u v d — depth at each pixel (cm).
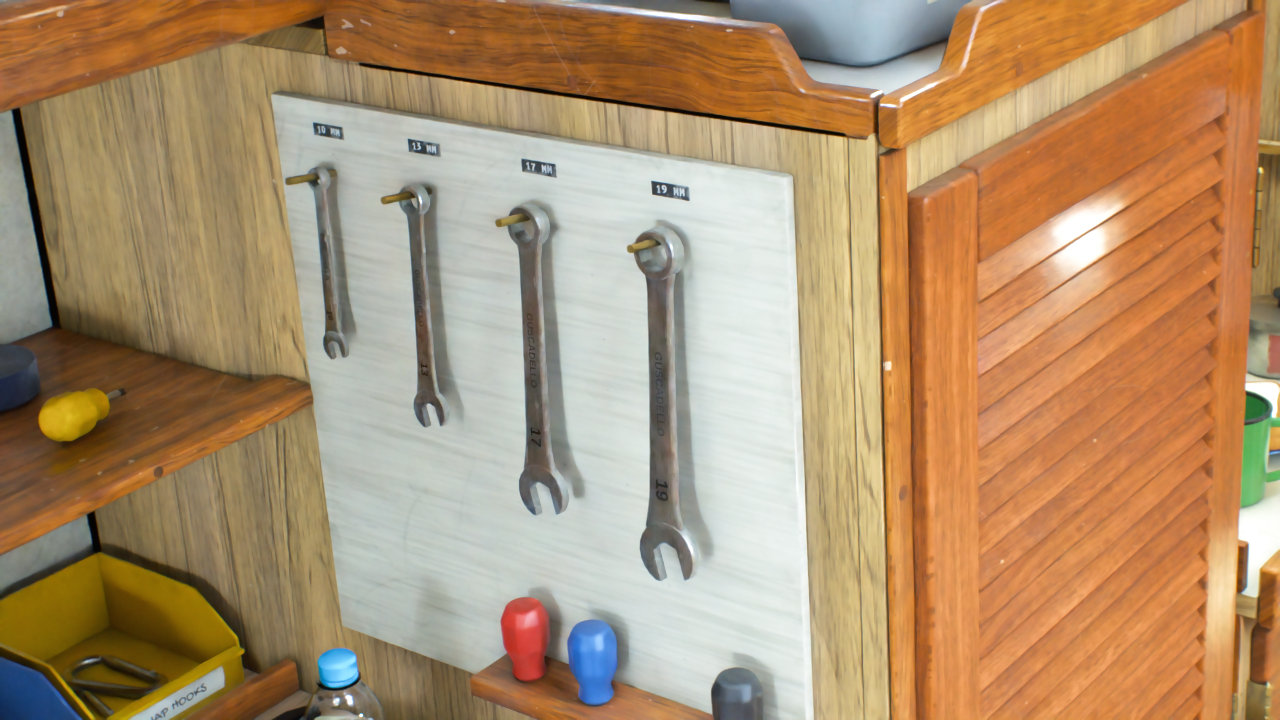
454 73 137.7
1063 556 147.7
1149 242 148.4
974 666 138.0
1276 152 228.4
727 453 132.9
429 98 139.9
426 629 157.9
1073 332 141.1
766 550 133.6
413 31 138.7
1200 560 167.6
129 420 156.2
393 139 142.0
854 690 134.3
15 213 170.9
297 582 167.6
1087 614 151.6
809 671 135.6
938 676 134.2
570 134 133.2
